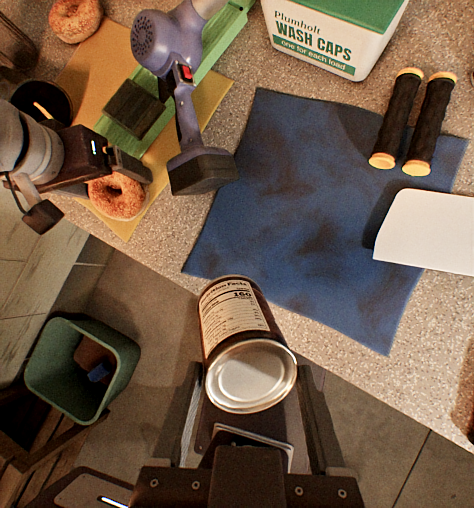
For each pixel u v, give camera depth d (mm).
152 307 1426
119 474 1364
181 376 1362
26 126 295
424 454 1148
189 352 1368
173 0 520
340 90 445
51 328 1272
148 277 1447
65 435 1163
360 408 1208
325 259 421
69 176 349
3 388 1237
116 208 457
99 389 1378
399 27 439
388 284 401
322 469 171
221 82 482
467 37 419
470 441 356
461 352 377
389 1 331
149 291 1438
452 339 380
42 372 1306
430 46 427
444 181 402
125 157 397
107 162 364
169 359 1382
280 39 438
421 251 393
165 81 453
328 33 376
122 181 458
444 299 387
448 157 404
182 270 458
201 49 421
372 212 416
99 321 1450
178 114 412
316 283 419
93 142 344
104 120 489
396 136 393
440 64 422
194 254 457
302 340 415
